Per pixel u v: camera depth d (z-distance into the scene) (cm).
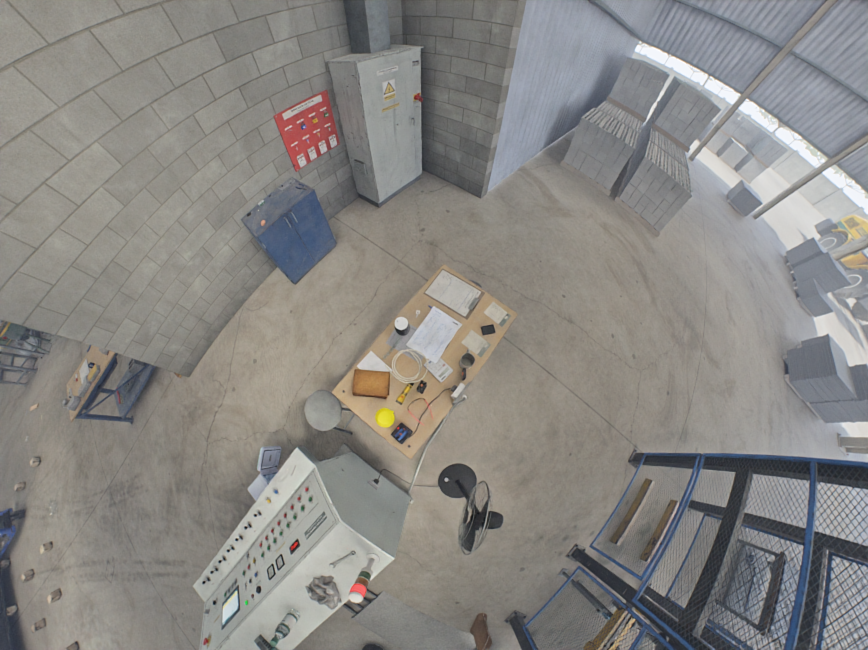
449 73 172.3
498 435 213.5
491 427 216.0
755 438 187.1
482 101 185.5
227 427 204.6
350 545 83.1
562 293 262.9
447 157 282.5
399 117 204.9
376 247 278.2
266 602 64.7
